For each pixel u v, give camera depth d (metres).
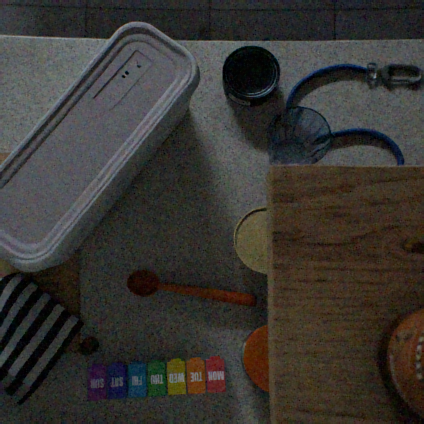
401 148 0.857
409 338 0.290
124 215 0.838
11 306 0.785
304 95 0.877
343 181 0.360
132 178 0.829
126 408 0.780
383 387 0.334
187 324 0.803
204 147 0.860
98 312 0.808
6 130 0.867
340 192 0.359
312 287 0.346
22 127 0.868
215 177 0.850
